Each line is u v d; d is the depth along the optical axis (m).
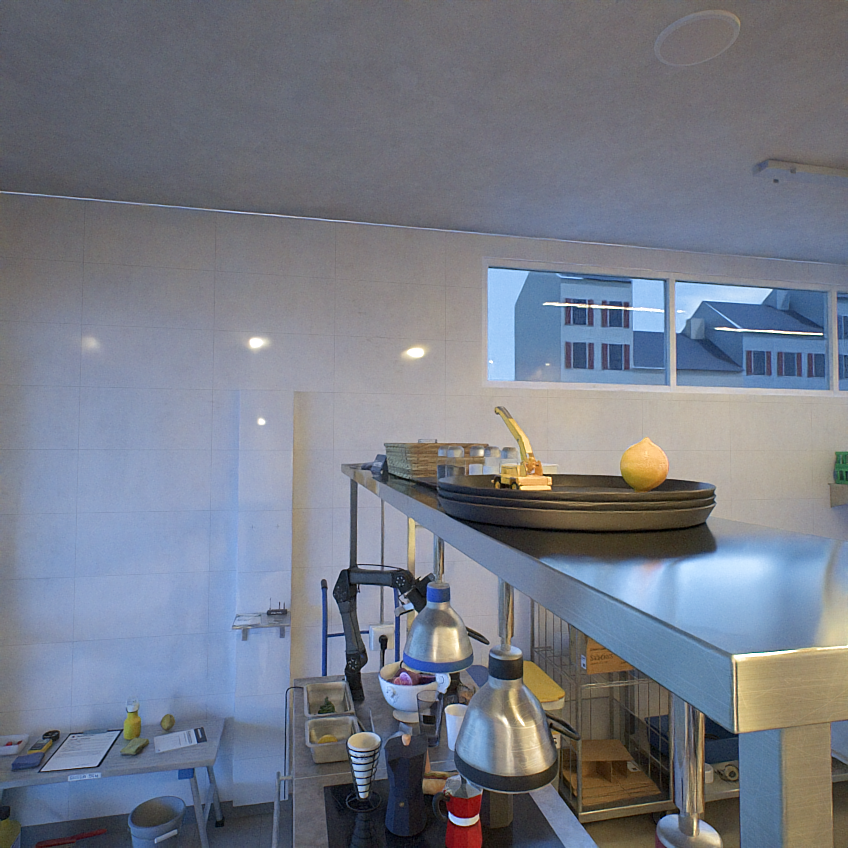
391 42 1.704
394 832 1.398
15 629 2.695
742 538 0.583
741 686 0.261
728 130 2.175
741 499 3.575
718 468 3.547
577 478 0.949
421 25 1.633
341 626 3.020
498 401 3.252
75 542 2.762
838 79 1.866
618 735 3.340
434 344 3.182
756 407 3.622
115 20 1.620
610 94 1.953
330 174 2.552
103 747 2.554
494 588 3.208
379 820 1.456
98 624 2.771
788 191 2.700
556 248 3.362
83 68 1.831
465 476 0.901
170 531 2.856
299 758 1.747
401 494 1.062
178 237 2.912
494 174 2.544
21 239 2.757
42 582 2.726
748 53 1.744
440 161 2.428
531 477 0.740
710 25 1.610
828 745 0.282
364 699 2.147
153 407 2.859
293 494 2.990
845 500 3.603
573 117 2.093
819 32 1.653
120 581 2.799
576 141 2.260
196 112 2.074
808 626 0.305
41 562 2.728
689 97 1.968
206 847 2.465
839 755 0.657
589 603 0.386
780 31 1.650
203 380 2.914
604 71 1.832
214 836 2.729
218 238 2.954
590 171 2.510
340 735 1.862
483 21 1.617
